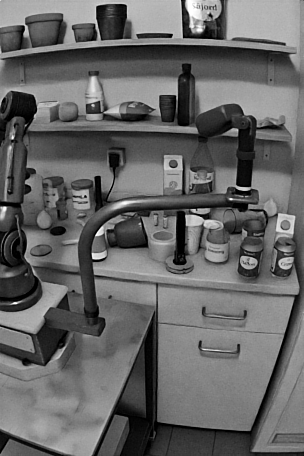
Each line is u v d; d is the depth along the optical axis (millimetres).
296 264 1152
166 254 1120
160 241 1109
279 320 1070
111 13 1071
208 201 637
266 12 1113
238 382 1226
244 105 1297
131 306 1065
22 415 693
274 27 1133
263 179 1407
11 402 723
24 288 768
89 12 1247
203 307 1100
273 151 1349
